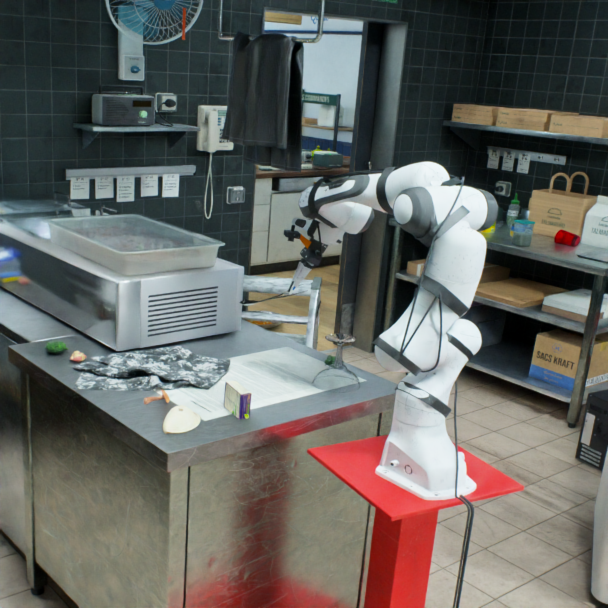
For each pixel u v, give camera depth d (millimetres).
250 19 3807
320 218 2064
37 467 2405
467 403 4307
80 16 3326
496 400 4370
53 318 2615
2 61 3194
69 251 2565
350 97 7984
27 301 2774
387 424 2233
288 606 2214
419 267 4731
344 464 1927
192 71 3703
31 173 3393
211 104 3812
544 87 4545
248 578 2085
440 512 3225
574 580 2838
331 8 4065
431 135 4754
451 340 1796
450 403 4294
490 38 4750
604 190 4379
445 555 2940
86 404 2030
